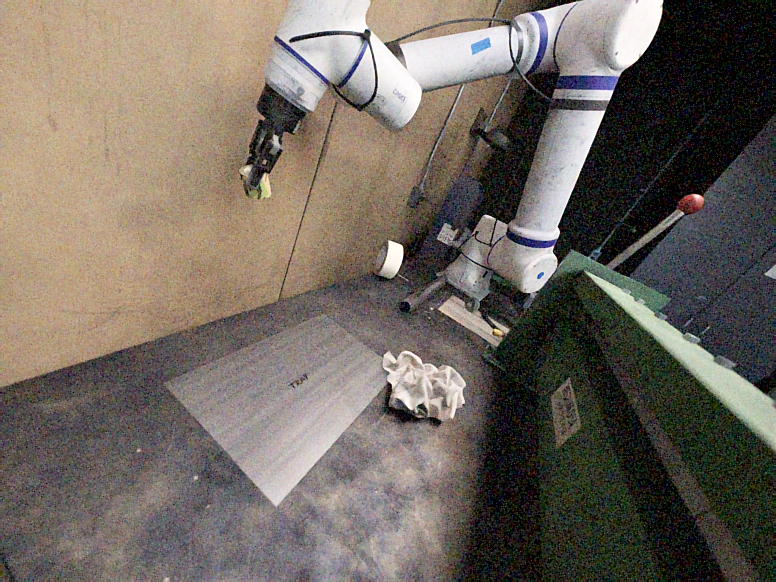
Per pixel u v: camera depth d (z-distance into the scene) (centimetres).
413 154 133.1
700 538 20.9
